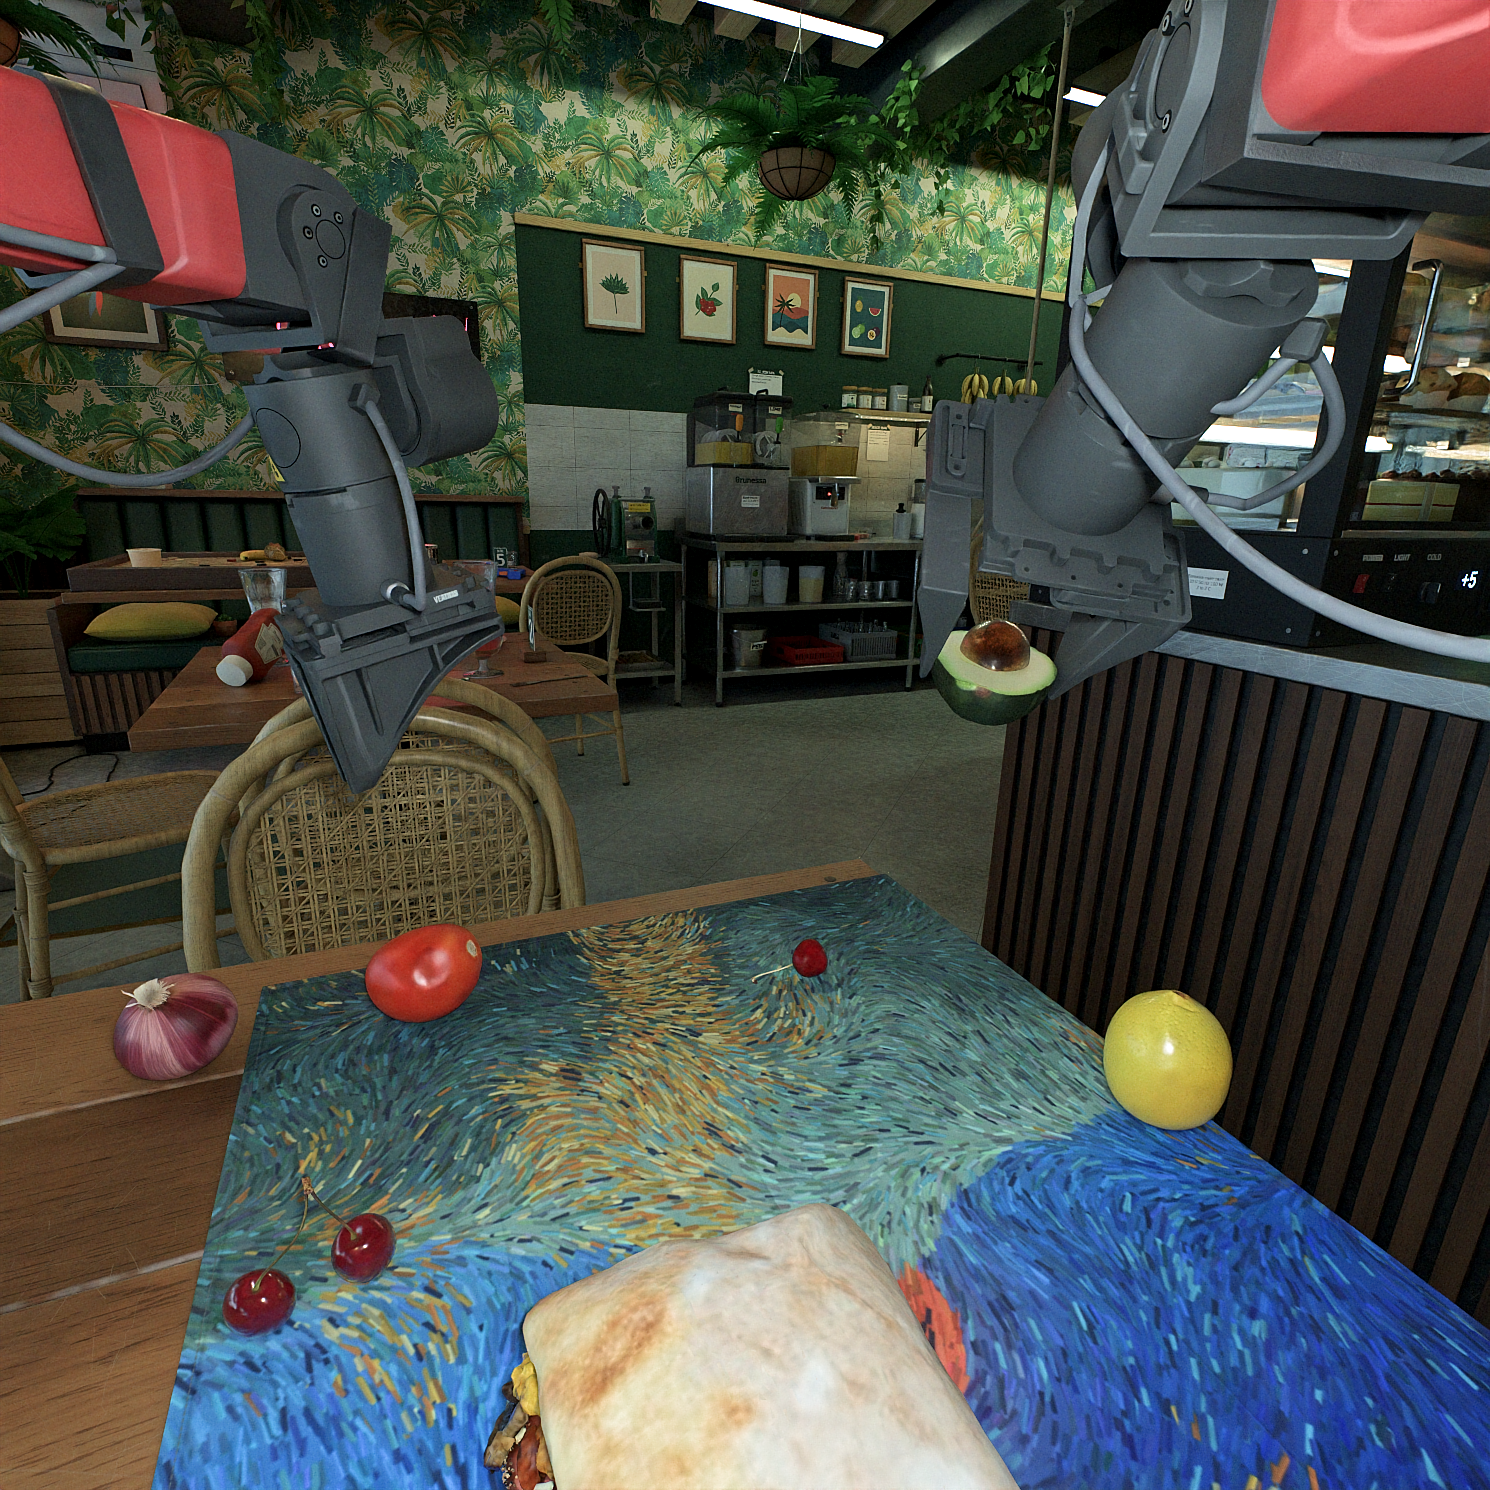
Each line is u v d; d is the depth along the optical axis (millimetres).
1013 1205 405
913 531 4890
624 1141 439
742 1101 470
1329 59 166
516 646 1829
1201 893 1272
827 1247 318
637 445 4487
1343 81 168
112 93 3161
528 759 885
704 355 4494
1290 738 1112
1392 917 1018
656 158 4135
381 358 402
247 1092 469
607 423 4394
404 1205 397
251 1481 286
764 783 3251
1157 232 236
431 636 432
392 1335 336
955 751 3721
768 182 3145
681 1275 294
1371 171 189
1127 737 1372
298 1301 349
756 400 4123
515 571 3182
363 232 356
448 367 434
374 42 3578
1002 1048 521
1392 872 1021
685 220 4267
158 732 1159
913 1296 358
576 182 4026
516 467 4277
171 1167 418
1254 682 1151
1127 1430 308
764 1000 565
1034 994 579
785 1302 283
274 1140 435
